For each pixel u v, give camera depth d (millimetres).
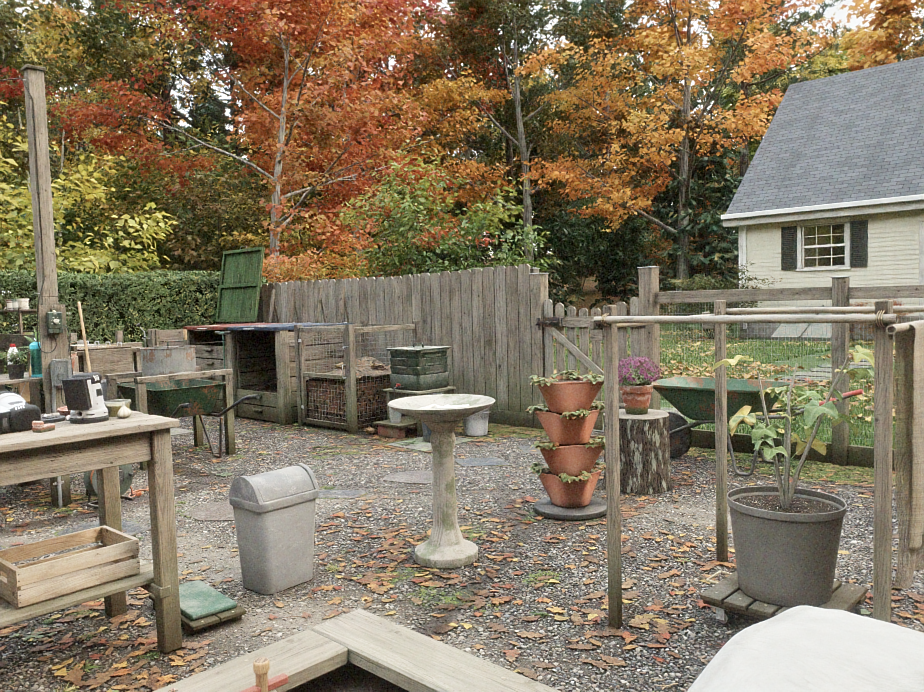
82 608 3078
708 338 19594
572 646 2615
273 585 3174
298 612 2985
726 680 484
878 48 47174
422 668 1461
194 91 27941
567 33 31512
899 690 480
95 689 2434
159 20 26496
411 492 4808
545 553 3595
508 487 4836
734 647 516
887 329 2034
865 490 4533
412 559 3562
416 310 7997
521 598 3069
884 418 2091
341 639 1597
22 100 20492
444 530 3499
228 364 8291
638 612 2894
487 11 34595
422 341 7963
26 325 8857
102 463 2501
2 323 8686
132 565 2696
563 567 3395
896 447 2196
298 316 9496
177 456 6205
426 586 3220
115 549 2650
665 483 4646
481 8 34547
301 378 7494
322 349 7960
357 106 15549
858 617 589
